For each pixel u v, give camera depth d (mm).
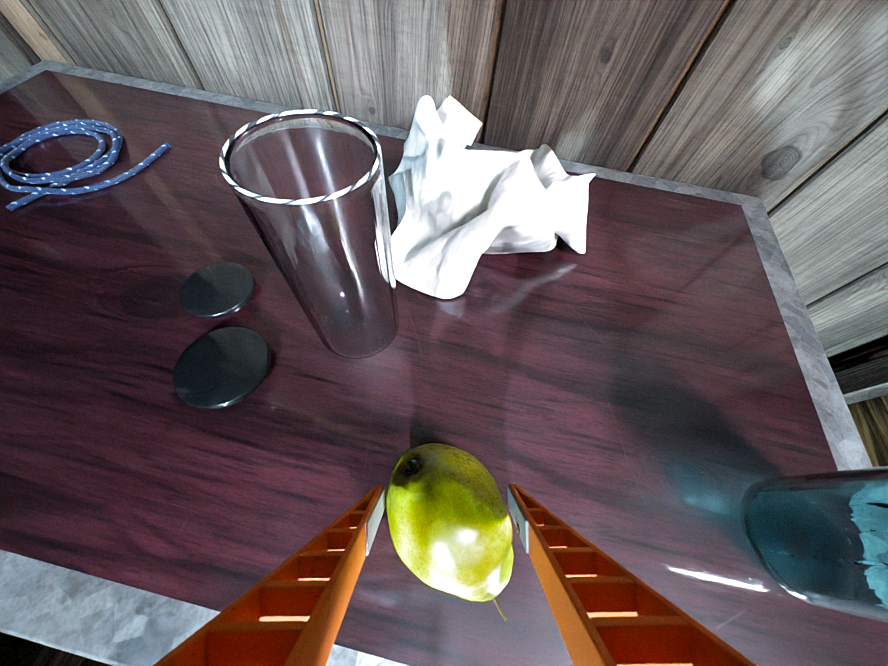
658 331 275
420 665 164
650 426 234
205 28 364
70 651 162
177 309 256
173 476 199
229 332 235
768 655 175
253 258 286
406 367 244
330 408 226
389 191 342
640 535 199
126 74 433
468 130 355
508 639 172
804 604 187
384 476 206
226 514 191
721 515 208
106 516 187
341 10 324
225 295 249
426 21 317
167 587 173
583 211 273
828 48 274
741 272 316
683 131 348
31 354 231
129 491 194
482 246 237
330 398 229
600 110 349
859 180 350
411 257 284
